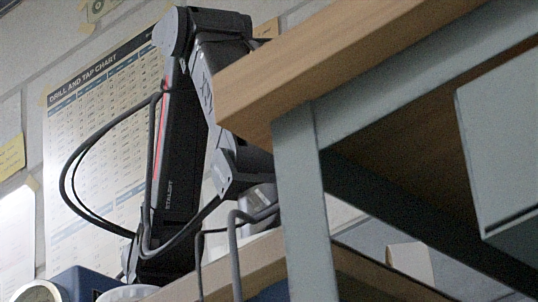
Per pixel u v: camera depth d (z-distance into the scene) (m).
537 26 0.967
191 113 1.641
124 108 2.396
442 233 1.228
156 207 1.647
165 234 1.648
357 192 1.149
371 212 1.152
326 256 1.017
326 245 1.021
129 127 2.368
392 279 1.310
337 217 1.980
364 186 1.162
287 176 1.073
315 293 1.011
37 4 2.703
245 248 1.252
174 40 1.567
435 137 1.149
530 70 0.968
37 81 2.607
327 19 1.061
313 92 1.081
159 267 1.685
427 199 1.230
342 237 1.962
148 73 2.387
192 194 1.653
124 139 2.366
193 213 1.654
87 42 2.547
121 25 2.493
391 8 1.020
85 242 2.336
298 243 1.040
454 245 1.235
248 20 1.591
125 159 2.344
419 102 1.105
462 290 1.790
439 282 1.820
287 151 1.083
